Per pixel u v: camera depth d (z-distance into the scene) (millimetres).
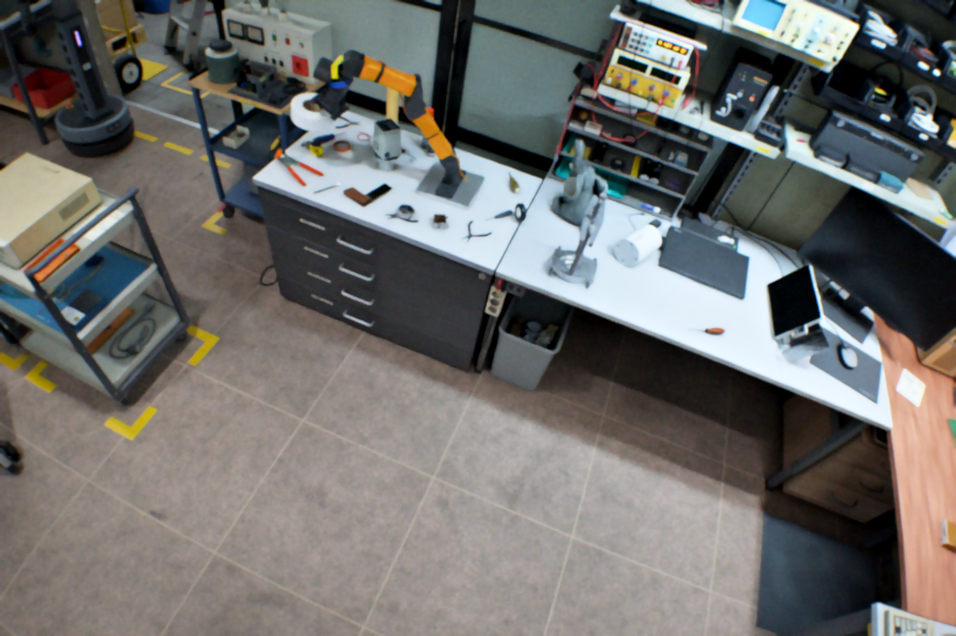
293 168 1984
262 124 2588
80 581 1591
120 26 3605
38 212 1468
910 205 1584
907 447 1645
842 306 2004
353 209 1891
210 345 2258
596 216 1681
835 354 1834
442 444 2152
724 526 2120
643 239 1886
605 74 1785
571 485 2132
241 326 2348
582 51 1981
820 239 1880
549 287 1805
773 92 1568
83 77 2575
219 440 2002
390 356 2380
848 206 1746
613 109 1920
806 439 2167
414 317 2208
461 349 2261
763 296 1969
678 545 2040
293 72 2230
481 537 1942
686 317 1824
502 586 1844
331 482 1978
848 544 2138
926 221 1967
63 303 1733
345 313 2333
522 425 2269
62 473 1798
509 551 1926
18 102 2895
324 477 1985
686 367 2630
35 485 1748
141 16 4082
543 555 1937
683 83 1616
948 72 1329
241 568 1731
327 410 2162
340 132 2182
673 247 2008
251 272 2554
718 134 1680
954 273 1570
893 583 1984
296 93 2181
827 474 1994
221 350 2253
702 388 2562
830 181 2024
